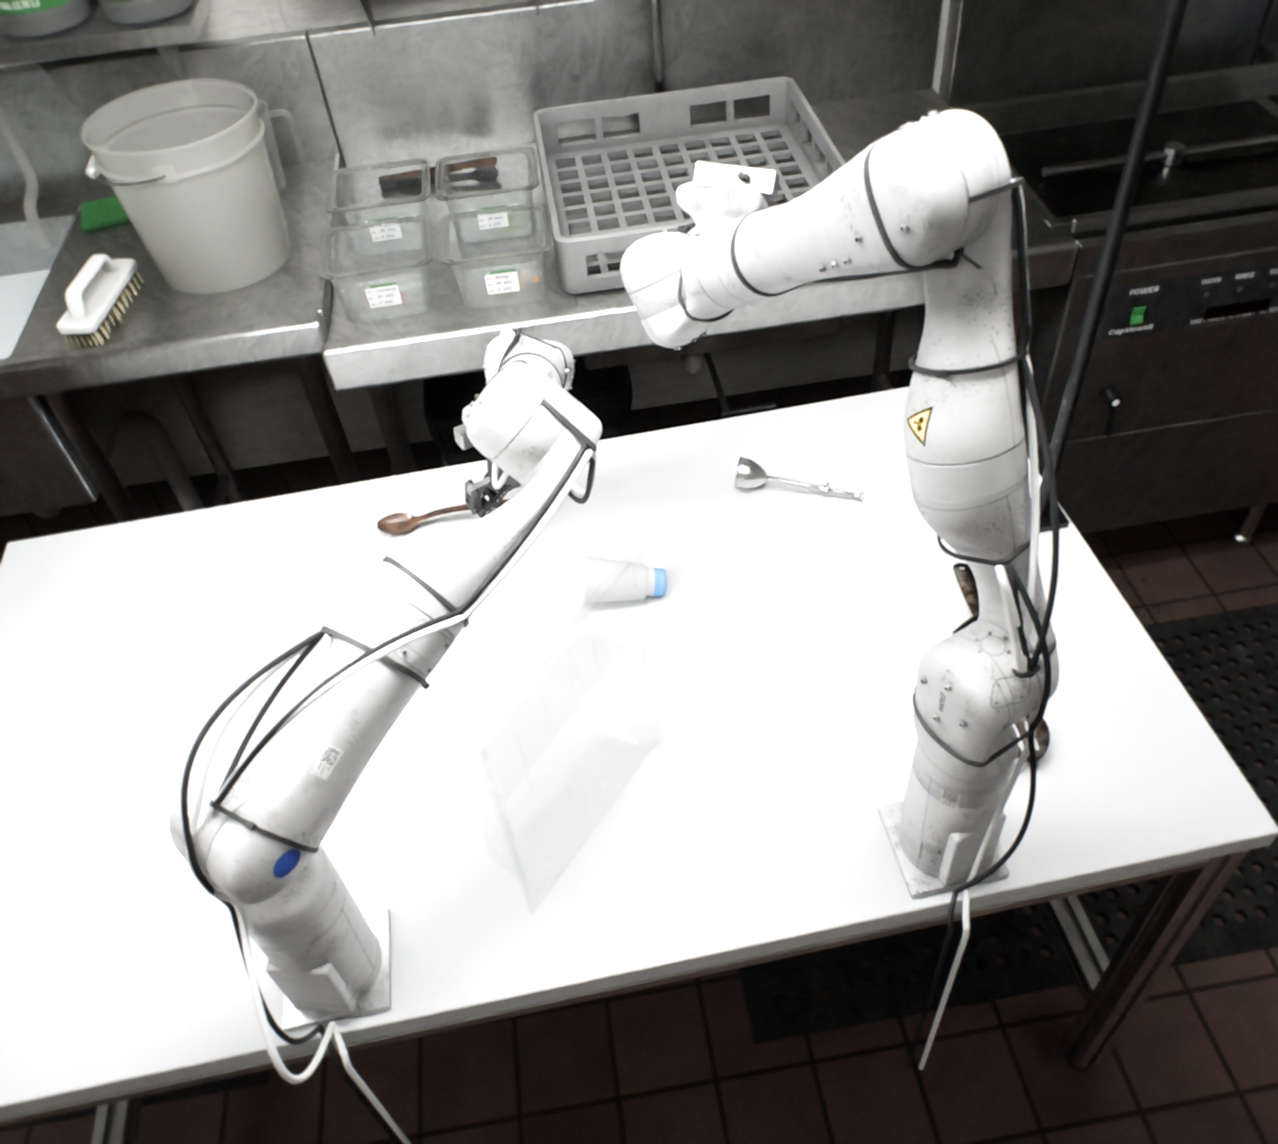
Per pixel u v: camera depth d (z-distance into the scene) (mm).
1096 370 1916
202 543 1560
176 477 2503
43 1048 1063
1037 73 2152
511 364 976
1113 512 2198
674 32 2014
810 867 1139
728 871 1142
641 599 1423
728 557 1465
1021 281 767
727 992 1802
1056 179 1977
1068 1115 1634
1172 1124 1615
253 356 1684
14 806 1265
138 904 1165
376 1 1934
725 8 1997
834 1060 1714
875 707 1276
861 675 1310
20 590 1518
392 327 1695
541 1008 1124
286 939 943
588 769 1244
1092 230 1746
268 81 1969
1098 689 1271
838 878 1128
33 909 1169
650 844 1171
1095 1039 1567
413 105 2038
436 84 2017
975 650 901
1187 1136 1603
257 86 1972
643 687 1321
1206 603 2310
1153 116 1063
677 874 1144
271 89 1979
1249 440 2106
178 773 1281
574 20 1973
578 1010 1799
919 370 811
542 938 1105
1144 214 1739
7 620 1479
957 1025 1738
